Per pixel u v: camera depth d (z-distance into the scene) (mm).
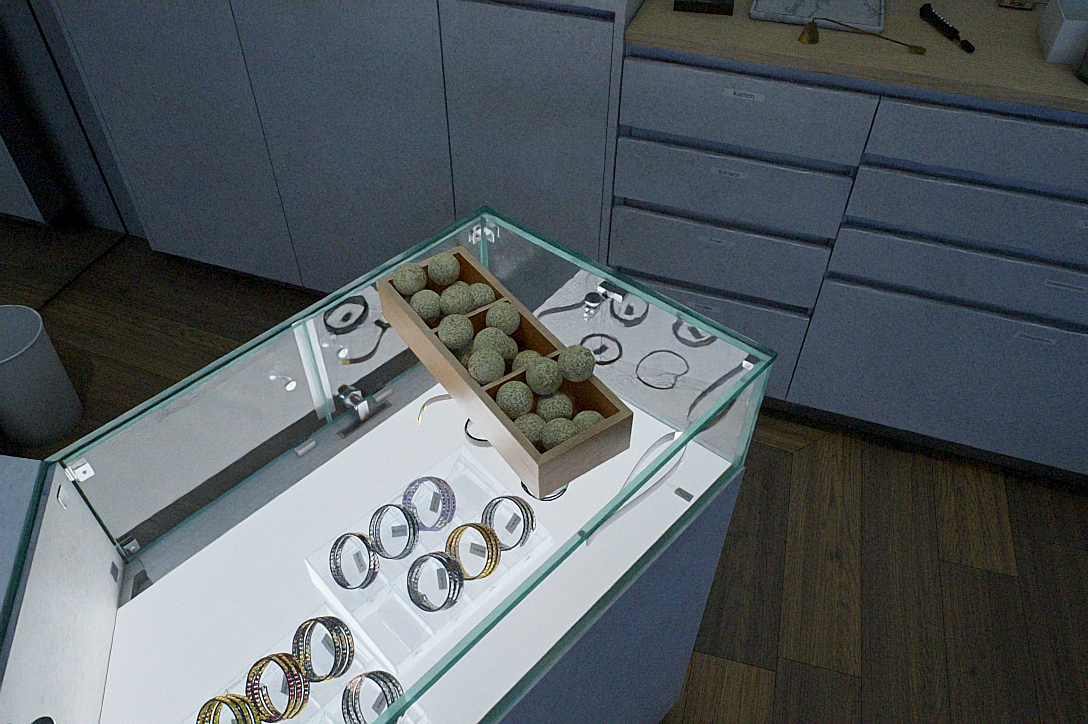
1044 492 1910
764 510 1872
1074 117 1397
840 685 1589
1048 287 1567
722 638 1655
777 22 1530
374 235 2074
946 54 1440
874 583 1743
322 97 1837
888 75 1406
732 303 1843
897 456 1982
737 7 1577
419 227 2004
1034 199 1465
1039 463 1922
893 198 1551
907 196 1539
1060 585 1742
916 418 1889
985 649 1642
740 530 1834
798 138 1534
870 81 1468
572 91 1623
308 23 1720
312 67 1792
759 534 1827
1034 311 1611
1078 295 1558
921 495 1903
